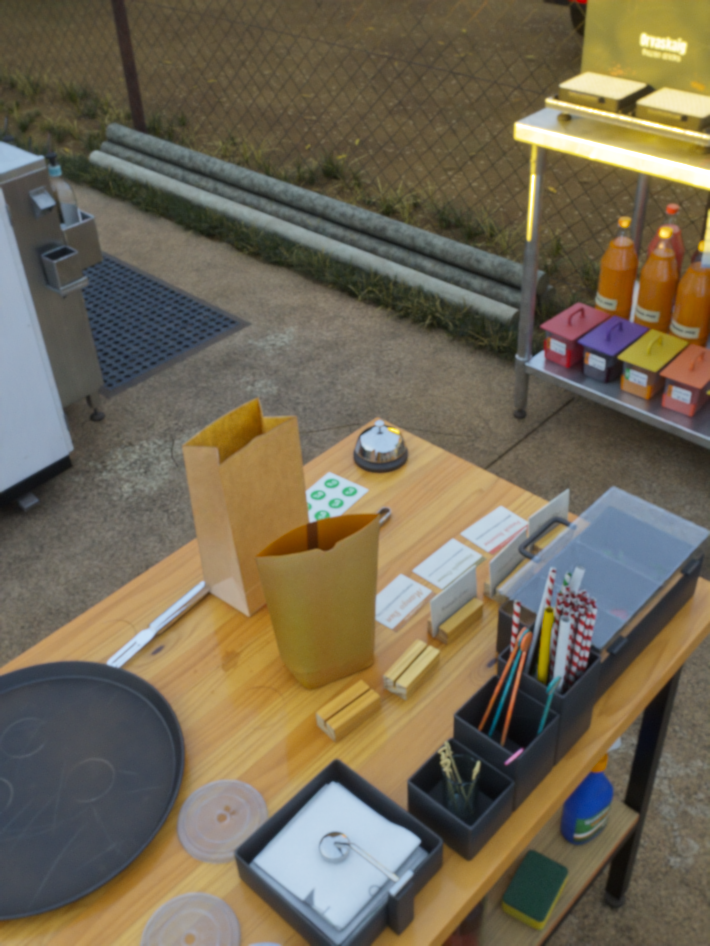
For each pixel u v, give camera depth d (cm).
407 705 116.6
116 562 249.7
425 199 405.0
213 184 417.9
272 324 339.3
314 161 434.8
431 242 351.9
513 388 302.3
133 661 123.9
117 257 385.5
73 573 247.3
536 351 312.3
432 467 151.5
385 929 95.8
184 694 119.4
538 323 331.9
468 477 149.2
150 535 257.1
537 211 249.9
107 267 377.8
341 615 114.1
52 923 97.8
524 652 103.7
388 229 363.0
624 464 271.0
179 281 367.4
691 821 186.7
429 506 144.4
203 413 299.4
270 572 108.5
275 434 120.1
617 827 153.5
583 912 174.0
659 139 225.0
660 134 218.7
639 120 220.7
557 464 272.4
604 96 224.1
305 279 364.0
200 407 302.0
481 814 104.4
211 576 131.0
